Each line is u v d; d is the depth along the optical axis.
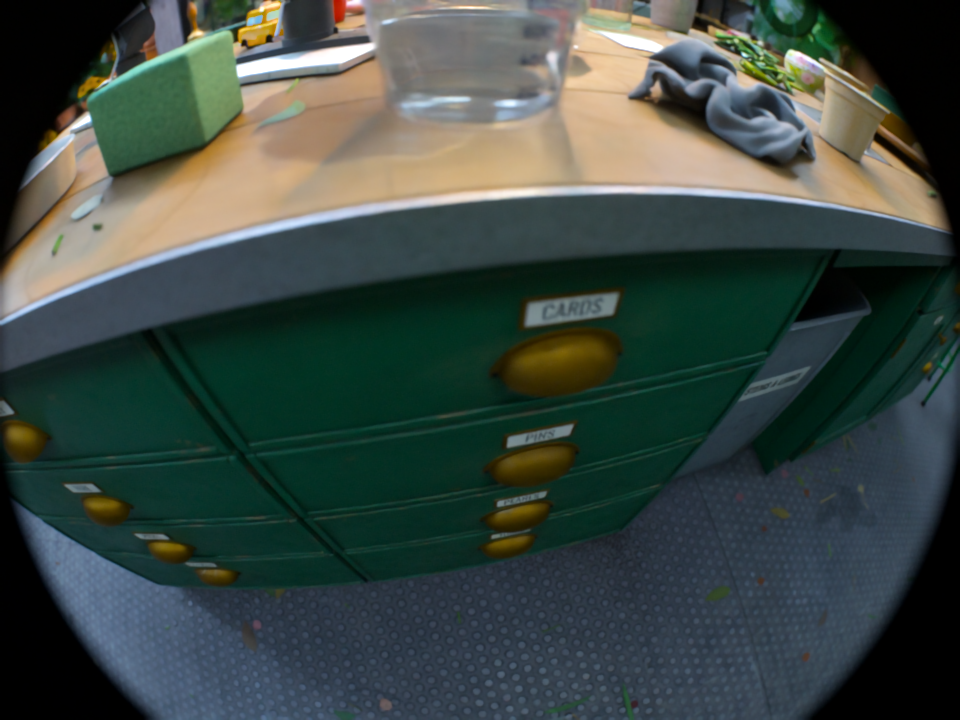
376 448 0.369
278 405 0.296
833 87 0.276
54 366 0.203
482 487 0.479
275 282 0.187
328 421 0.324
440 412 0.345
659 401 0.418
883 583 0.748
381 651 0.776
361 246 0.185
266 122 0.248
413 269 0.201
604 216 0.199
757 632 0.757
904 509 0.889
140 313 0.175
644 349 0.339
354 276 0.196
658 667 0.741
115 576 0.769
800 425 0.888
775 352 0.592
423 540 0.594
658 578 0.881
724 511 0.978
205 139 0.228
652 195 0.193
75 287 0.149
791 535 0.912
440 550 0.664
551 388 0.303
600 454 0.485
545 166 0.197
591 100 0.274
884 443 1.065
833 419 0.781
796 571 0.844
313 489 0.409
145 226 0.175
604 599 0.858
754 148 0.238
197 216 0.175
